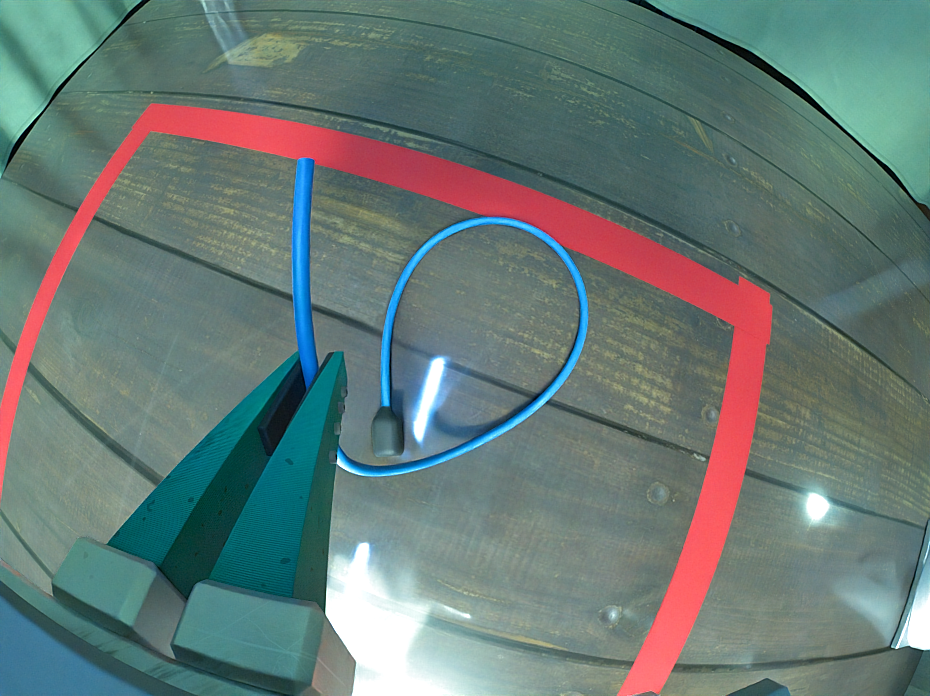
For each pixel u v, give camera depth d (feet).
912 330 0.797
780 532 0.629
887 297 0.808
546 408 0.659
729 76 0.949
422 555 0.589
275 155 0.740
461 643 0.556
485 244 0.719
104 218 0.683
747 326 0.725
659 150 0.816
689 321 0.716
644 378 0.683
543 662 0.554
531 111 0.809
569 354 0.683
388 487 0.611
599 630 0.573
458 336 0.676
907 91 0.645
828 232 0.828
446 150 0.764
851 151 0.965
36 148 0.731
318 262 0.689
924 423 0.724
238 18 0.876
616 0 1.000
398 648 0.546
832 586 0.599
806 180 0.867
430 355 0.665
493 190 0.747
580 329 0.682
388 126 0.772
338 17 0.875
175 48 0.839
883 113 0.807
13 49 0.469
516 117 0.801
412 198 0.732
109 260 0.660
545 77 0.845
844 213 0.861
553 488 0.629
